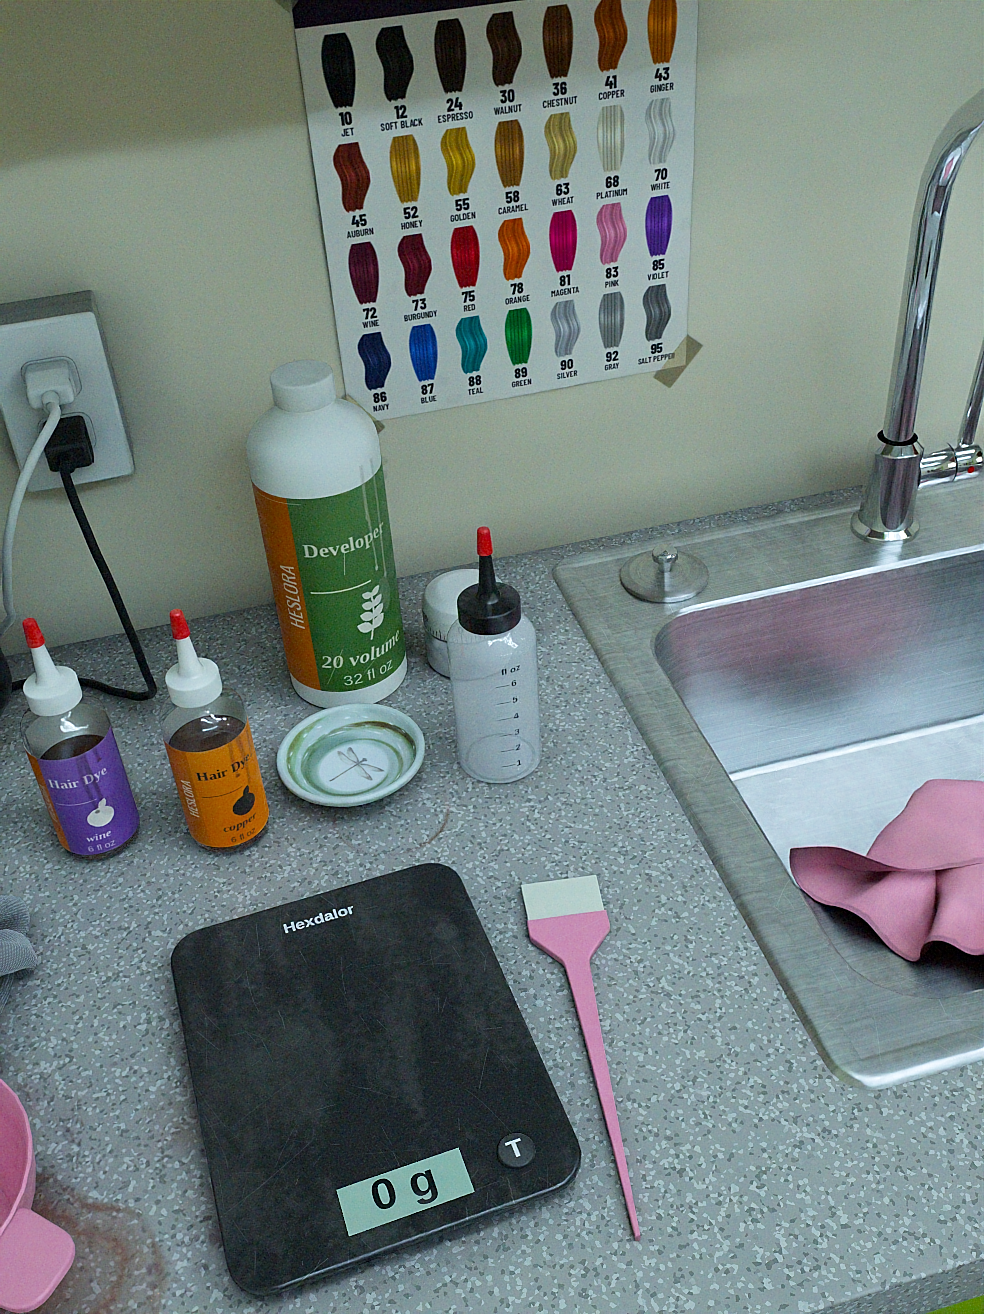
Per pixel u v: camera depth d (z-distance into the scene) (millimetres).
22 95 769
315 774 848
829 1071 661
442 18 802
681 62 856
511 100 842
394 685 919
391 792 813
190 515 958
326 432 796
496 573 1034
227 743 779
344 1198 603
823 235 959
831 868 986
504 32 816
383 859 796
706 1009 695
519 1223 608
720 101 880
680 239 930
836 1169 619
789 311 989
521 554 1053
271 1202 604
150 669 963
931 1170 616
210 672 747
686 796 817
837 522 1057
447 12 801
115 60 771
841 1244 590
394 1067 658
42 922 773
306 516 812
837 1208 604
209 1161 623
